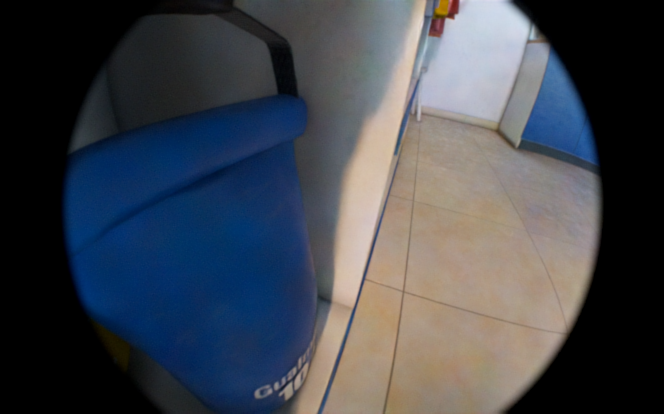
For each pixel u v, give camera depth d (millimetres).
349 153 252
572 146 1578
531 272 641
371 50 196
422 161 1284
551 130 1595
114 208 95
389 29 183
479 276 618
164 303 114
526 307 536
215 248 135
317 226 322
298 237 197
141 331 112
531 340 459
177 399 248
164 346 122
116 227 100
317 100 234
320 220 314
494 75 2027
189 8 97
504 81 2019
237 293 142
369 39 192
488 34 1871
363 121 230
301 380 260
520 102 1811
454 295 560
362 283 438
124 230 102
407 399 367
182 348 126
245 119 157
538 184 1212
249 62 236
